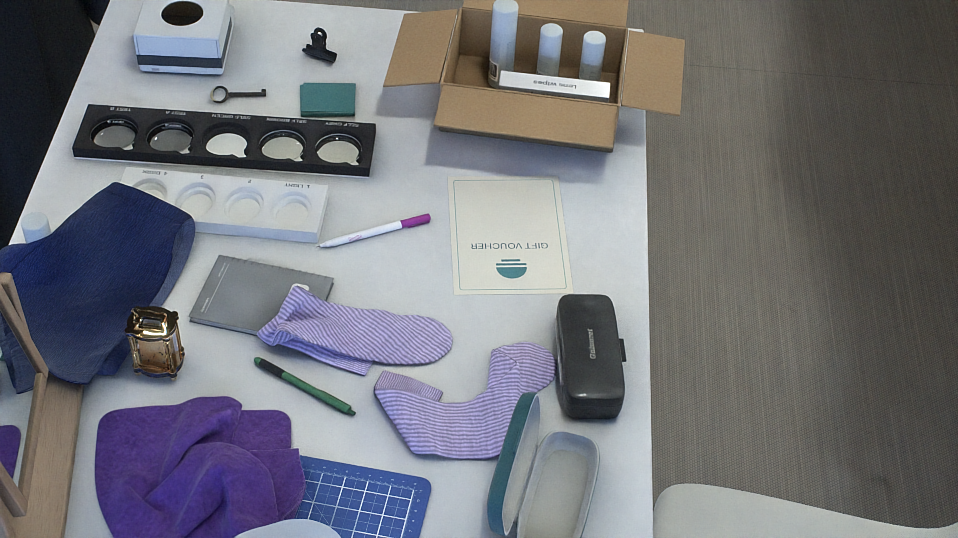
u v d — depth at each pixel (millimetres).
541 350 1641
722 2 3389
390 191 1819
